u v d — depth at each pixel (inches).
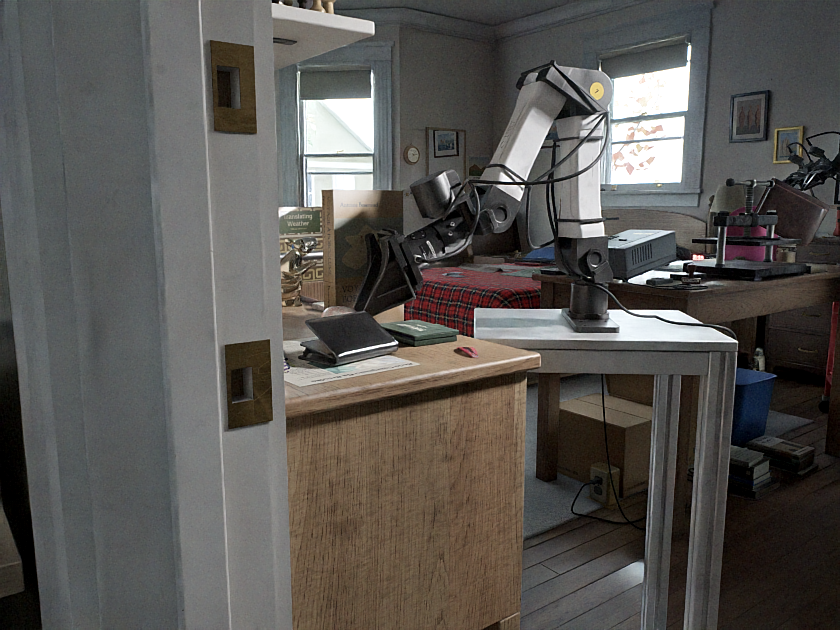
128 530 17.62
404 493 32.18
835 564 80.35
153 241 17.08
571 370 41.62
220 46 17.42
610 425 98.33
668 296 84.12
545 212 244.44
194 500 18.12
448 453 33.51
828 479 105.15
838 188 166.74
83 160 15.92
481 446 34.78
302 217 69.17
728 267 92.99
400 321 41.76
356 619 31.43
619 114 220.02
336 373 31.51
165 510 18.14
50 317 16.14
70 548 17.06
